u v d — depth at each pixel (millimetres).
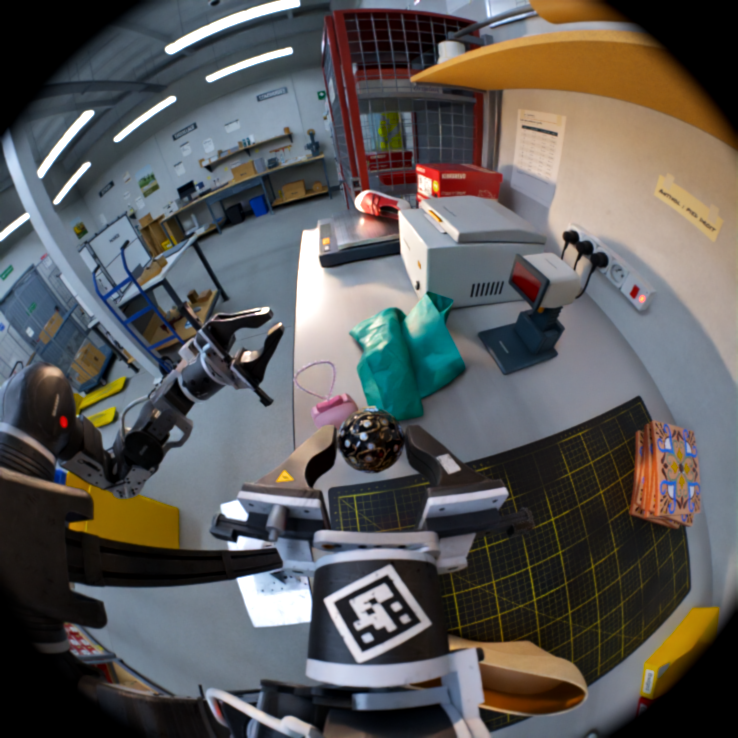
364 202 630
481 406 342
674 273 196
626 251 304
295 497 102
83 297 868
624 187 230
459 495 104
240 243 3229
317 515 103
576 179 349
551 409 319
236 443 1310
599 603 127
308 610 466
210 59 1126
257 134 2932
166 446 265
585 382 334
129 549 146
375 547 85
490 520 101
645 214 213
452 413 342
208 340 234
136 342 1386
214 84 1702
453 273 391
